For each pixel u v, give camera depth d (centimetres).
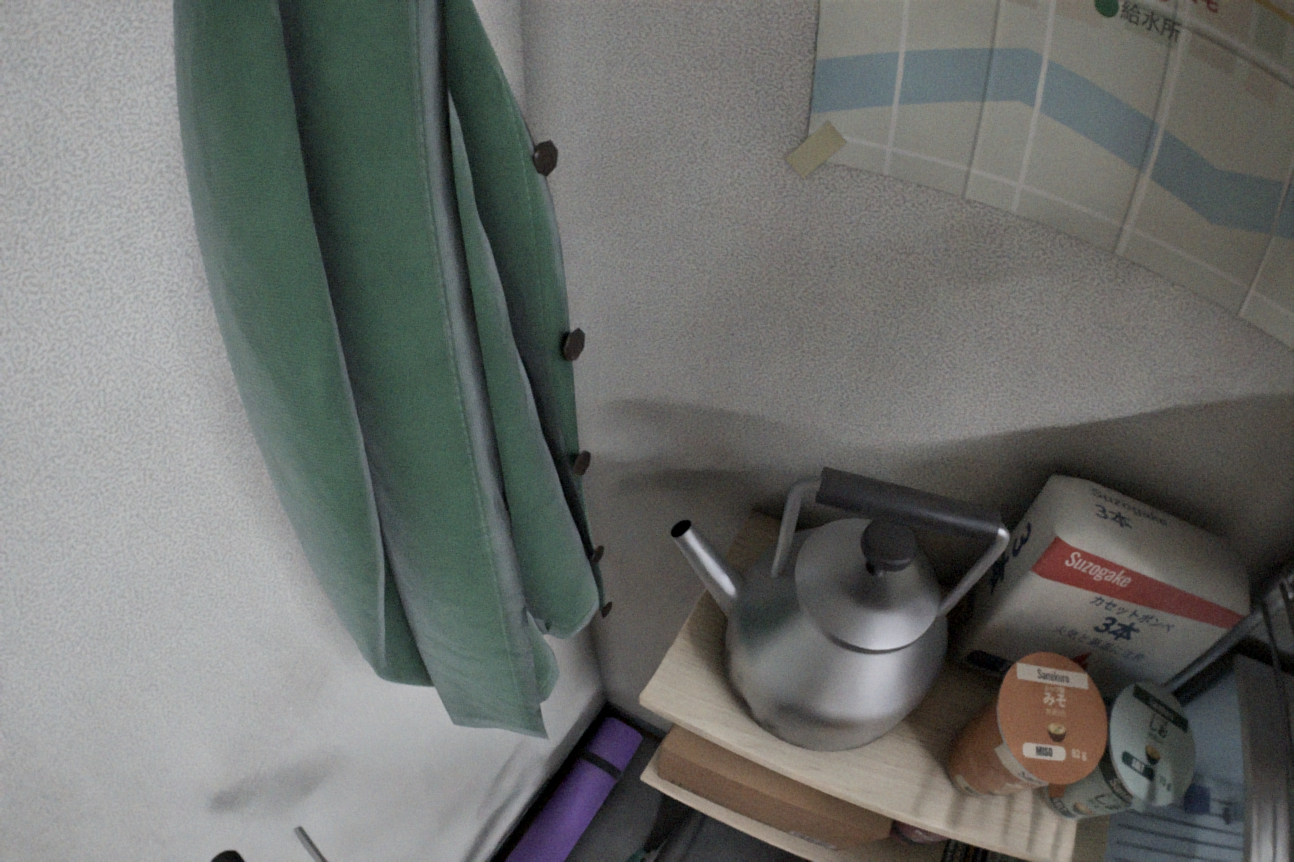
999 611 31.5
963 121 23.3
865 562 31.2
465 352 20.7
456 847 74.1
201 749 26.9
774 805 46.1
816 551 33.0
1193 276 19.0
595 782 101.9
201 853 26.3
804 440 44.1
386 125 14.7
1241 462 21.3
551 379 27.7
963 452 36.0
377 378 18.8
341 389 16.4
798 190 31.9
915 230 29.1
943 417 35.4
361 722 44.4
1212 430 22.2
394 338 18.4
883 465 41.0
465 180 20.0
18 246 11.5
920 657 29.3
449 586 25.6
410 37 14.0
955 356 32.3
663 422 52.2
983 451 34.9
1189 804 26.9
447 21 16.3
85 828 16.2
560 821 94.2
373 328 17.7
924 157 26.0
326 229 15.6
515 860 87.2
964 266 28.6
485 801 78.9
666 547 65.2
